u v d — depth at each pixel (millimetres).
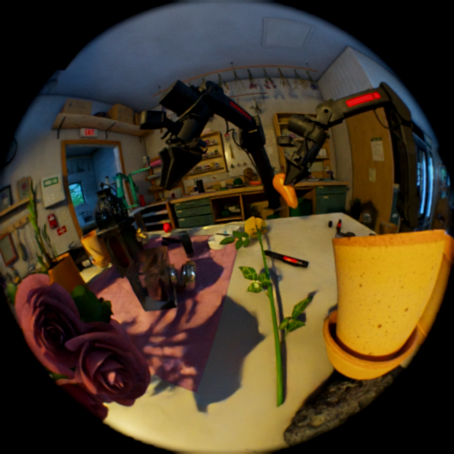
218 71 1090
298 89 1342
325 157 1585
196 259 354
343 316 72
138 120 1579
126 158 1761
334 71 589
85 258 355
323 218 447
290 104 1526
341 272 85
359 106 123
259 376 87
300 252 296
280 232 415
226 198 2377
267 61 910
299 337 121
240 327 160
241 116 313
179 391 71
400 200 147
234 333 152
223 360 115
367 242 56
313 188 1542
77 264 332
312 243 317
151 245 492
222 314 187
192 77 1247
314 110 1462
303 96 1388
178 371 99
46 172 471
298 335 125
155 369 96
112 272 331
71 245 872
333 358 54
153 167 2362
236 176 2218
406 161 85
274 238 387
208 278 276
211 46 615
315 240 327
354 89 531
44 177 430
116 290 252
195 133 218
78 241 977
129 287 265
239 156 2045
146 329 161
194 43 518
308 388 52
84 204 2378
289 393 55
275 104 1585
